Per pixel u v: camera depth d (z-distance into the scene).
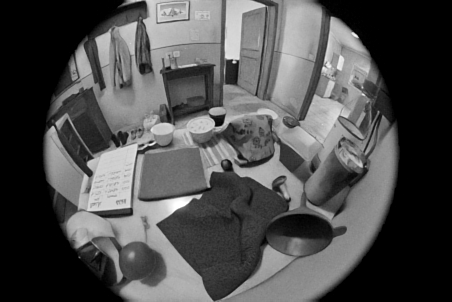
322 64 1.194
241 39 2.222
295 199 0.226
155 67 1.268
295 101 1.902
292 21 1.072
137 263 0.095
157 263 0.134
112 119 1.403
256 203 0.220
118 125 1.519
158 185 0.232
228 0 1.766
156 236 0.170
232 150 0.320
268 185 0.253
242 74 2.782
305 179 0.260
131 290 0.078
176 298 0.091
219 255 0.155
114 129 1.517
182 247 0.160
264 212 0.204
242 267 0.113
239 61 2.686
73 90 0.725
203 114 1.956
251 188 0.239
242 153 0.280
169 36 1.042
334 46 2.262
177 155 0.290
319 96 3.553
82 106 0.800
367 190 0.123
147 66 1.130
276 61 1.881
